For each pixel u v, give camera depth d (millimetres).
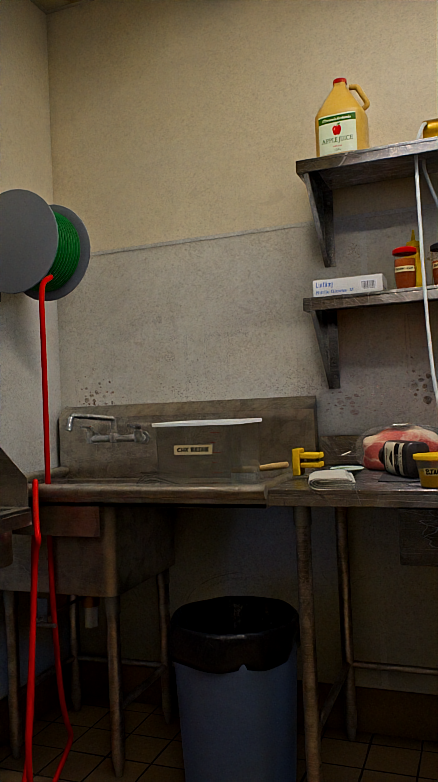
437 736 2190
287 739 1918
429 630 2210
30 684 1844
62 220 2269
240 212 2460
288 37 2400
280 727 1894
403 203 2252
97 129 2680
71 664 2534
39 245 2155
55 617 2091
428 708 2201
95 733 2352
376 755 2125
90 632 2671
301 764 2092
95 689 2651
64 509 1966
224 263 2480
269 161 2422
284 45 2405
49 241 2141
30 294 2394
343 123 2098
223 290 2481
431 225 2219
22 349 2515
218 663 1834
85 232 2314
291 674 1936
